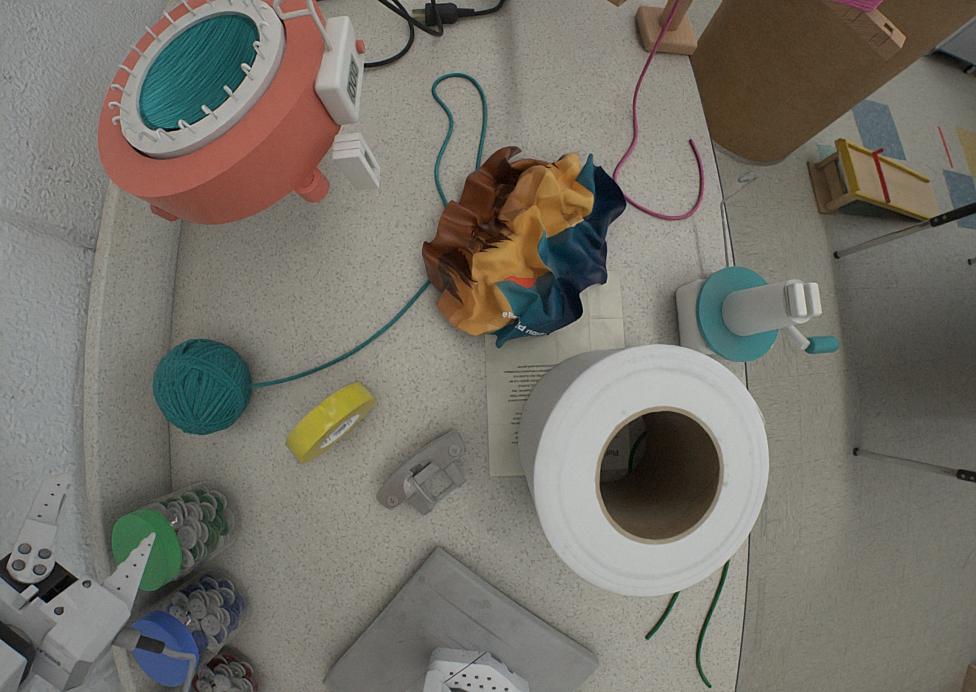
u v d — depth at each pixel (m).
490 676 0.236
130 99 0.163
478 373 0.297
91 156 0.230
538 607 0.273
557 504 0.183
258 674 0.262
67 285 0.217
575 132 0.323
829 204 1.063
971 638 0.868
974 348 1.031
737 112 0.951
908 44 0.513
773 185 1.103
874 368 1.025
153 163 0.162
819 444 0.997
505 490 0.285
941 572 0.922
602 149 0.321
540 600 0.274
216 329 0.301
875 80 0.644
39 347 0.192
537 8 0.342
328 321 0.302
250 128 0.163
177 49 0.174
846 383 1.020
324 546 0.279
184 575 0.273
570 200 0.291
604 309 0.302
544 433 0.188
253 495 0.284
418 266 0.307
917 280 1.064
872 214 1.095
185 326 0.302
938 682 0.849
